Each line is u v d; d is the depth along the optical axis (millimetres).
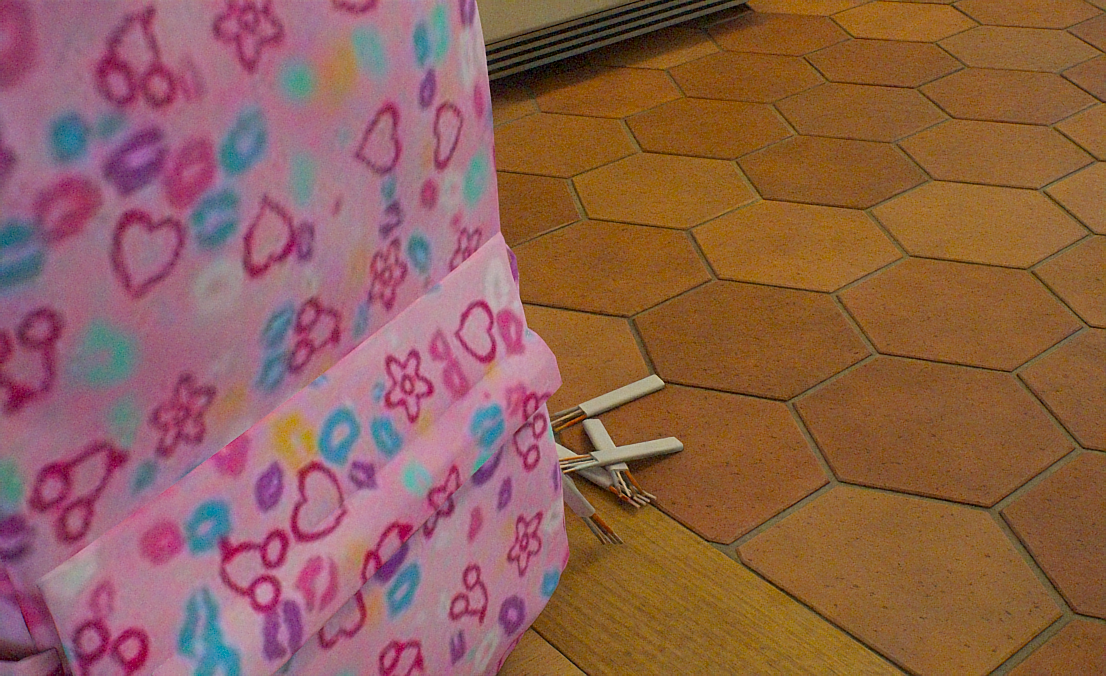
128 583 418
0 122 345
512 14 1323
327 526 488
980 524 750
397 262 521
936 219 1100
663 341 948
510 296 590
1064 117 1285
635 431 851
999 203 1121
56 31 356
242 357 446
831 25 1579
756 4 1673
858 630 681
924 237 1072
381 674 525
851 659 663
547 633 691
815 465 807
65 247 369
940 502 774
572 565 738
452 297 557
